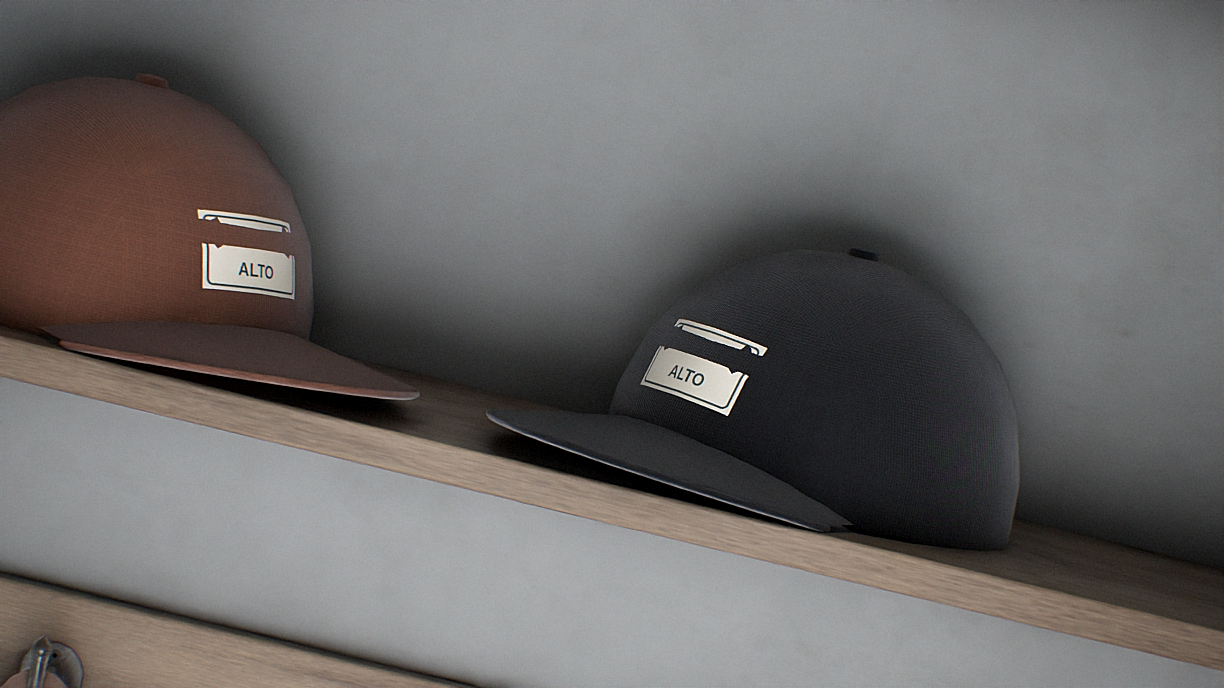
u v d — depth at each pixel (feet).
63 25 4.659
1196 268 4.698
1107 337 4.708
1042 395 4.716
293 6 4.657
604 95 4.671
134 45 4.662
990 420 4.275
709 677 4.756
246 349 4.094
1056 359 4.711
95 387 4.052
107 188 4.154
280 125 4.674
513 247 4.693
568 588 4.743
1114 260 4.697
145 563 4.737
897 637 4.751
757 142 4.678
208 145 4.245
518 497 4.067
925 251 4.695
